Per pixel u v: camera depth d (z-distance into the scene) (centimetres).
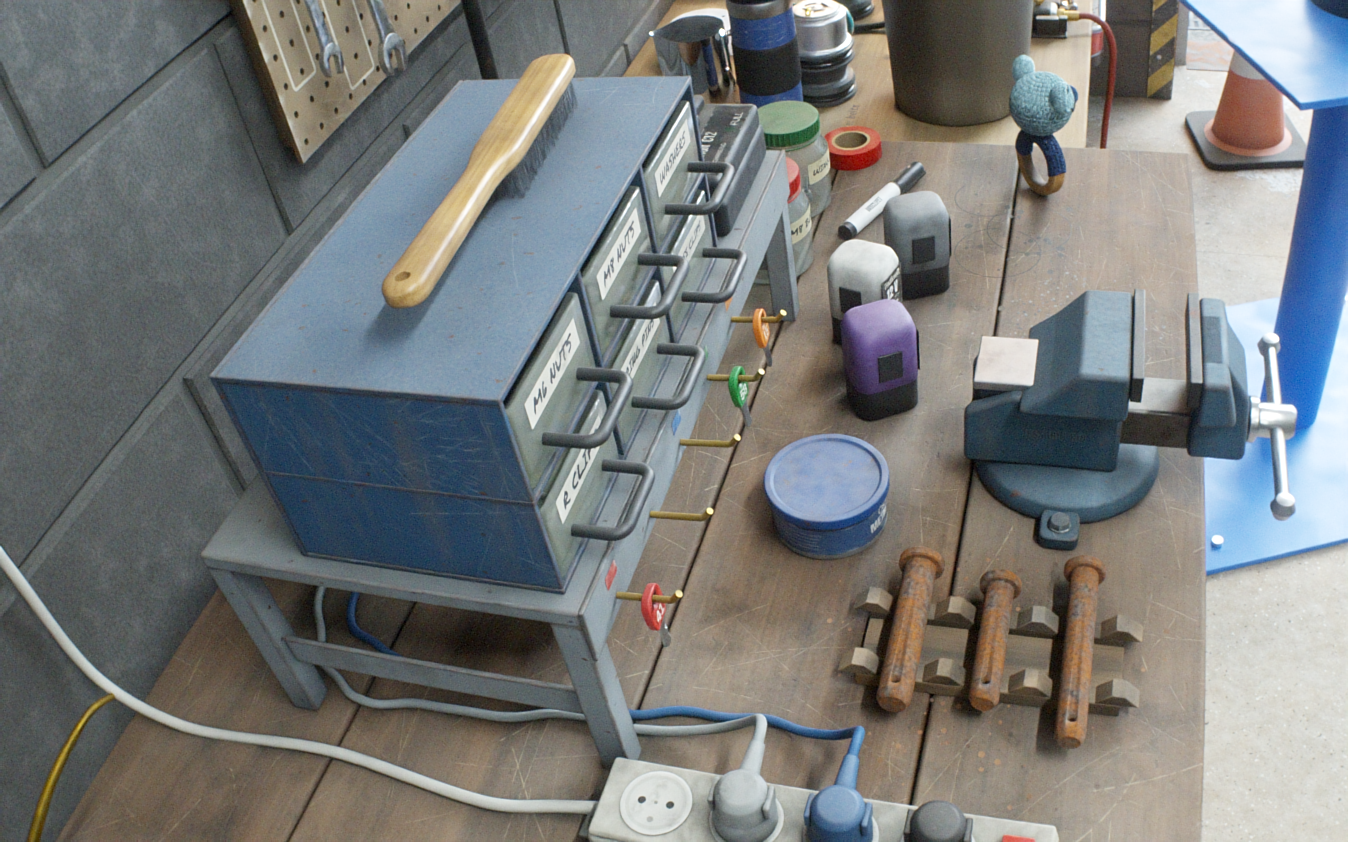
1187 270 105.6
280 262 103.2
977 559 85.2
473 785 77.6
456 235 62.2
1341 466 194.8
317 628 89.1
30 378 77.1
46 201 76.8
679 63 150.7
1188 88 296.8
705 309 84.1
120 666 87.4
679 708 79.1
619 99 78.3
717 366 85.5
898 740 75.4
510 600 67.0
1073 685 72.6
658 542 91.2
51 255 77.8
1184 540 83.3
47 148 76.3
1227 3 157.7
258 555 72.7
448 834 75.1
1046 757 72.7
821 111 152.9
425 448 61.3
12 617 76.9
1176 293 103.4
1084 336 82.0
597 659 68.1
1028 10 137.6
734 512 92.3
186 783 80.7
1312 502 190.3
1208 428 81.3
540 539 63.8
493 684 75.1
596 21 162.1
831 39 148.2
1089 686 73.1
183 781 80.9
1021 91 110.1
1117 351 80.3
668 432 76.5
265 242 100.5
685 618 85.4
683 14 173.2
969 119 144.0
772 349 107.2
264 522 74.9
